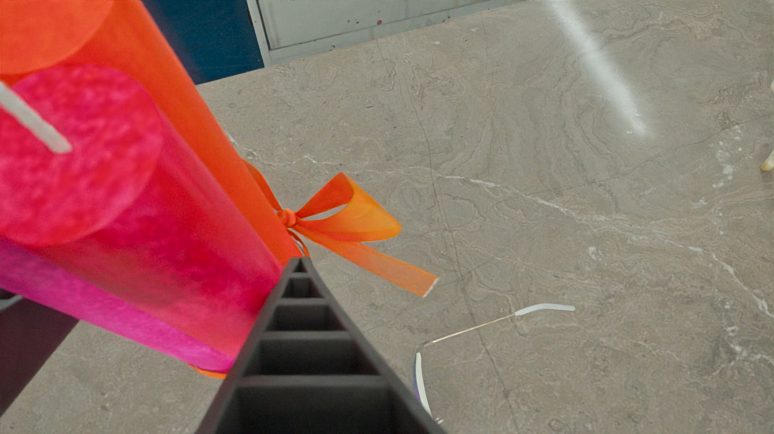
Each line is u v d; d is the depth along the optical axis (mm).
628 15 692
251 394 79
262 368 94
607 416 468
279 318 107
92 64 69
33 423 479
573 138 605
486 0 991
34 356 112
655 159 589
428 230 557
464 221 560
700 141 598
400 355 498
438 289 527
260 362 92
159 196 67
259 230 138
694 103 623
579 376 484
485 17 697
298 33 933
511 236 551
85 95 68
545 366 489
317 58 673
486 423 468
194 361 160
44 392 491
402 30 989
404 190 580
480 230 555
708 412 466
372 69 661
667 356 490
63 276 93
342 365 94
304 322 107
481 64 660
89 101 68
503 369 489
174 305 88
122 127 67
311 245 553
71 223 63
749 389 474
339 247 196
